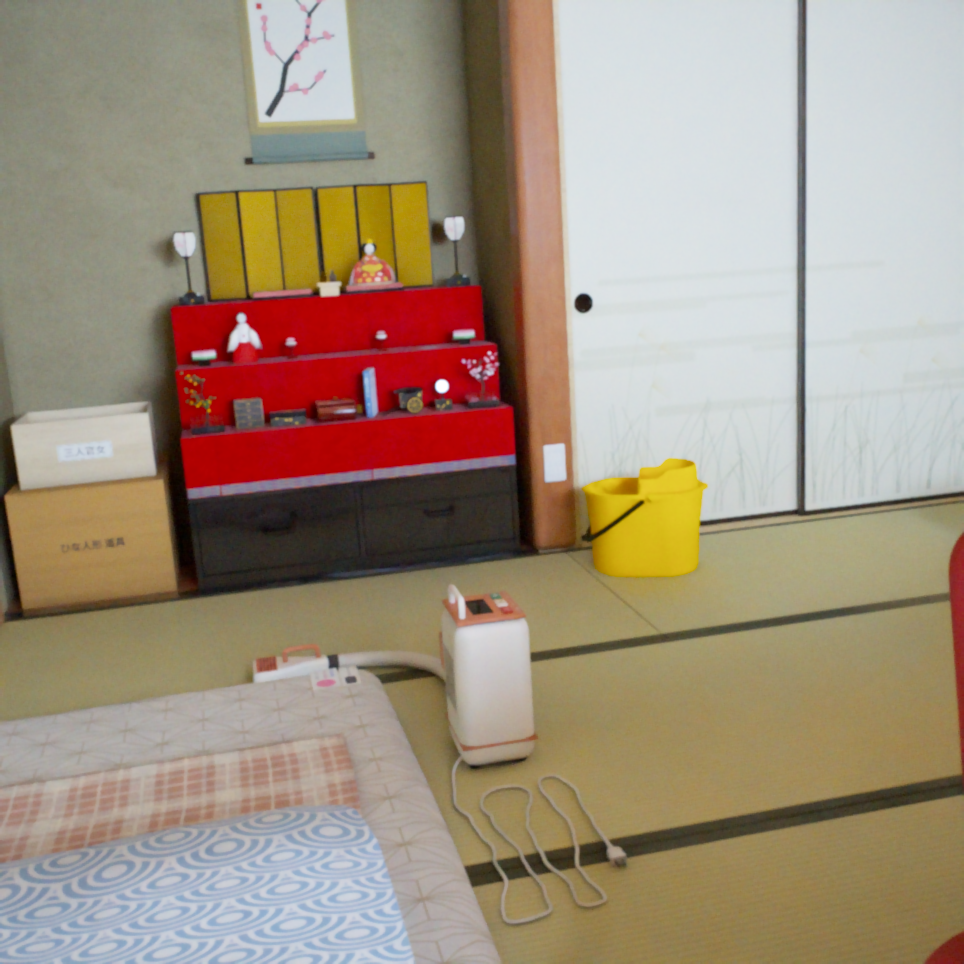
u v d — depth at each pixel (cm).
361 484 340.0
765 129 351.8
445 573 339.6
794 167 356.6
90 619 316.5
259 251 374.3
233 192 367.3
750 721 223.6
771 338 366.8
